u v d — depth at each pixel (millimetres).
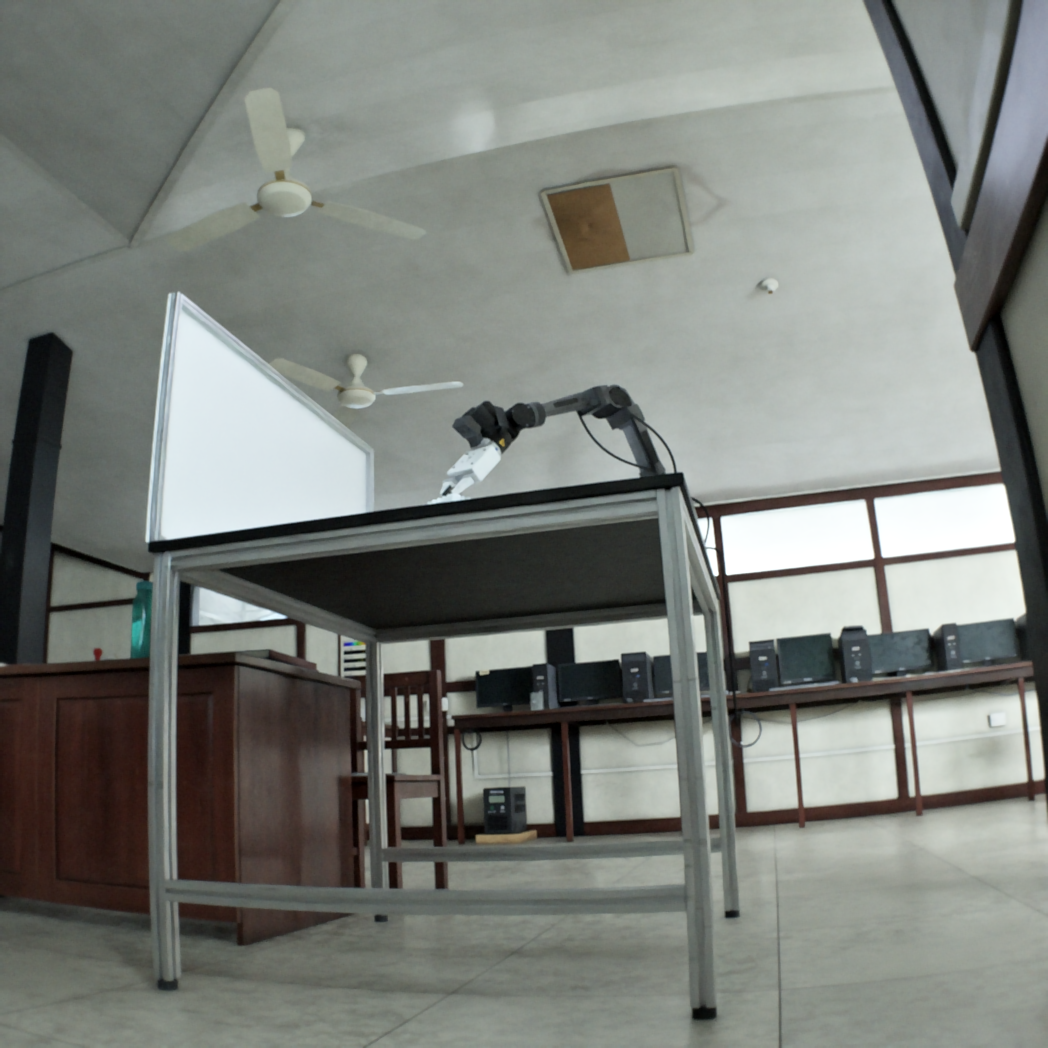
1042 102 372
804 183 3833
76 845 2263
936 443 5722
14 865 2307
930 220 3966
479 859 2485
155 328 4806
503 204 4030
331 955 1987
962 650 5648
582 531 1774
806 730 5996
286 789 2415
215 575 1935
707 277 4431
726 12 2759
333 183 3882
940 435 5634
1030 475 533
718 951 1835
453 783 6586
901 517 7227
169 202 3801
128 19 2569
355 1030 1326
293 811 2433
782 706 6031
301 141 3359
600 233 4159
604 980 1644
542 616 2611
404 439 5832
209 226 3435
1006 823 3839
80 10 2513
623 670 6018
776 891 2677
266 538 1719
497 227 4163
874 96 3358
